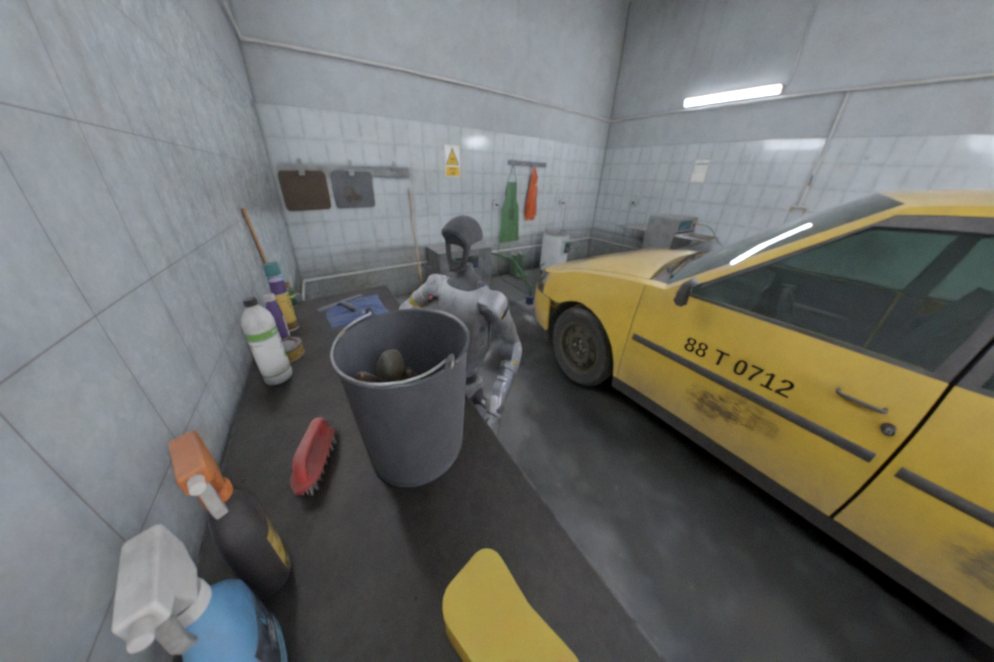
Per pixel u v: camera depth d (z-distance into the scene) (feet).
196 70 3.319
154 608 0.614
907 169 8.112
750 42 10.669
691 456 5.550
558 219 17.121
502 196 14.084
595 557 4.006
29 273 0.928
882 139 8.423
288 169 8.725
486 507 1.748
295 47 7.729
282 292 3.457
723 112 11.959
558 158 15.307
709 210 13.260
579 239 18.877
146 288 1.611
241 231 3.942
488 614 1.151
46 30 1.167
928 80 7.348
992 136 6.697
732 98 11.454
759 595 3.556
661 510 4.605
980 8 6.424
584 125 15.518
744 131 11.492
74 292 1.110
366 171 10.055
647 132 14.940
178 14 3.009
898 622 3.188
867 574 3.676
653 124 14.587
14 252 0.886
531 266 17.260
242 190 4.490
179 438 1.018
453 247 12.364
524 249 16.368
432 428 1.645
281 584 1.331
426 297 3.277
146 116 1.973
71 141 1.232
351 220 10.462
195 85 3.187
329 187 9.651
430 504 1.755
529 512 1.726
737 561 3.922
